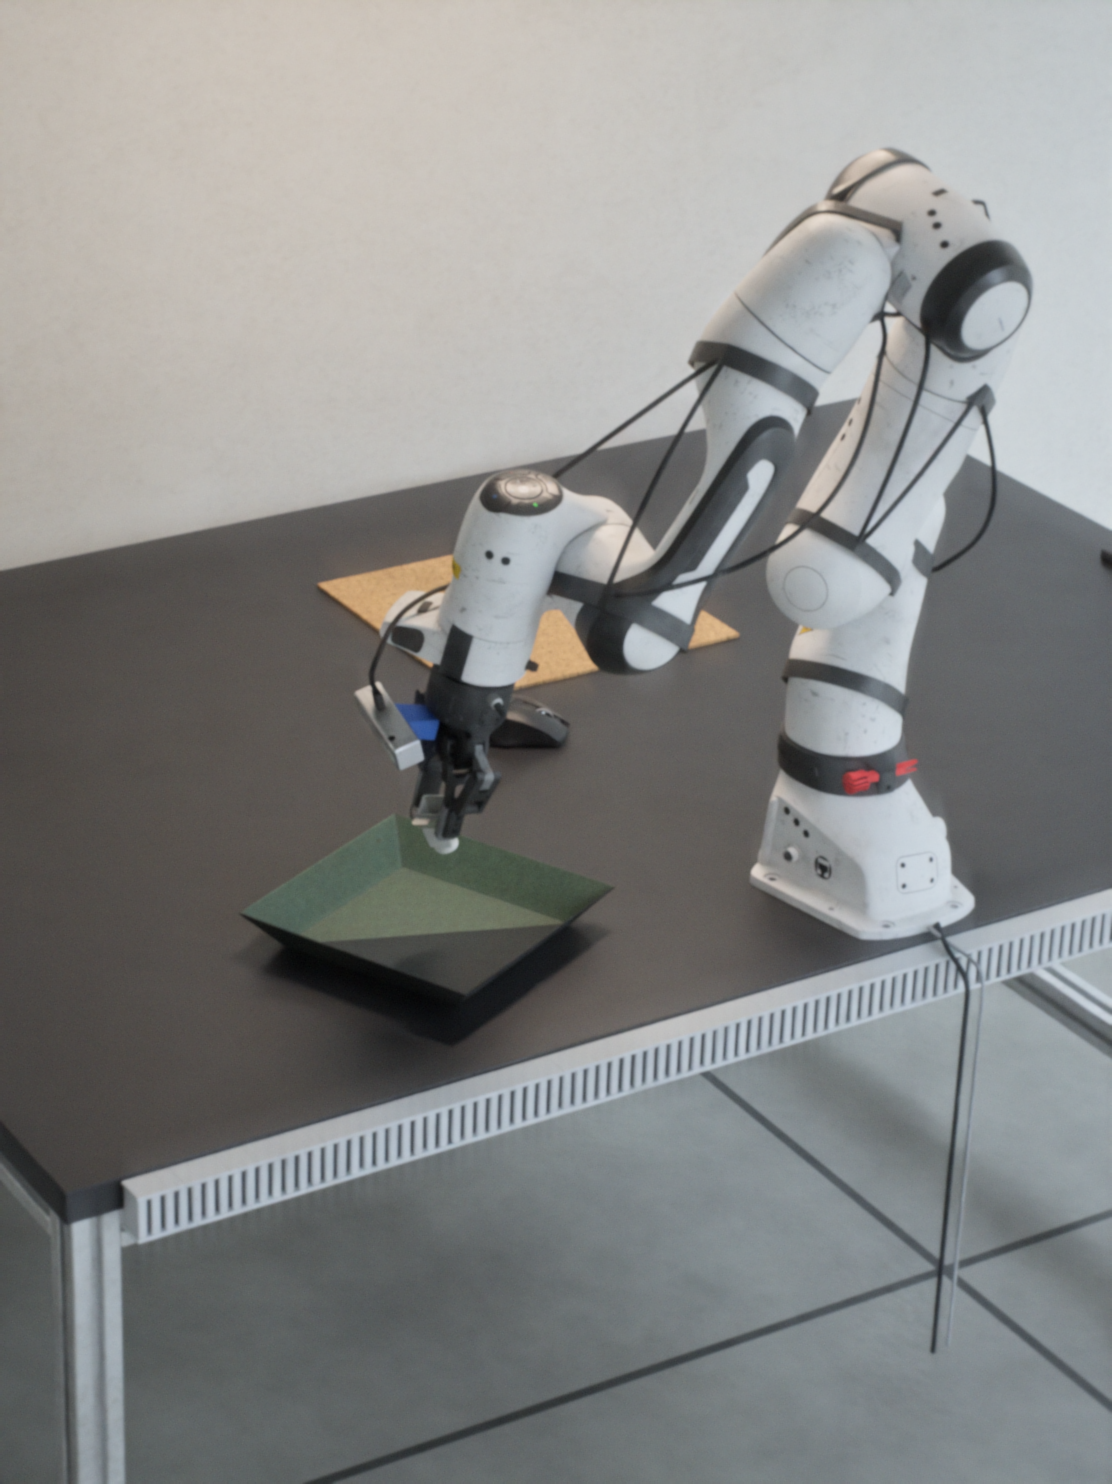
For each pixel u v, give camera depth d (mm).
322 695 3870
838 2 4553
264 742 3765
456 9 4268
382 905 3458
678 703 3881
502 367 4501
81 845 3550
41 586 4099
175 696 3856
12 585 4099
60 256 4122
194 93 4131
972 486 4458
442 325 4430
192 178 4172
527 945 3398
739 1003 3324
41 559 4263
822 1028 3363
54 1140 3076
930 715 3875
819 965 3386
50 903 3444
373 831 3520
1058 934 3487
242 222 4229
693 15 4446
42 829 3577
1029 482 5043
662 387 4644
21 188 4064
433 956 3374
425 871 3516
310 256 4295
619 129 4455
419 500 4361
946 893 3484
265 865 3525
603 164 4462
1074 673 3981
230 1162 3060
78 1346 3088
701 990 3337
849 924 3439
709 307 4633
